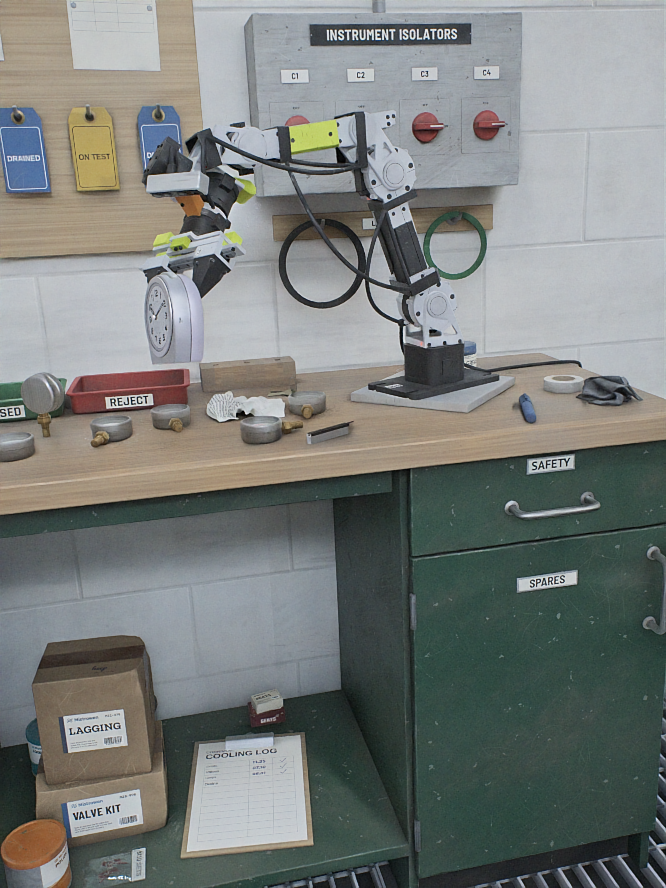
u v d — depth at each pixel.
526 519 1.287
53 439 1.328
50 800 1.476
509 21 1.557
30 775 1.702
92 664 1.482
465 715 1.409
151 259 1.264
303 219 1.667
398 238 1.378
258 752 1.728
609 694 1.464
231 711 1.877
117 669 1.462
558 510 1.292
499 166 1.625
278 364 1.623
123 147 1.557
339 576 1.842
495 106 1.593
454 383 1.471
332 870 1.458
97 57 1.508
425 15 1.522
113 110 1.537
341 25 1.494
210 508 1.236
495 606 1.365
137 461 1.197
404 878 1.533
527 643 1.398
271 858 1.462
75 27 1.488
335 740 1.763
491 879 1.594
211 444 1.264
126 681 1.456
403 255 1.390
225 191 1.266
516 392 1.498
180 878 1.429
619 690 1.466
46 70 1.497
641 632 1.443
